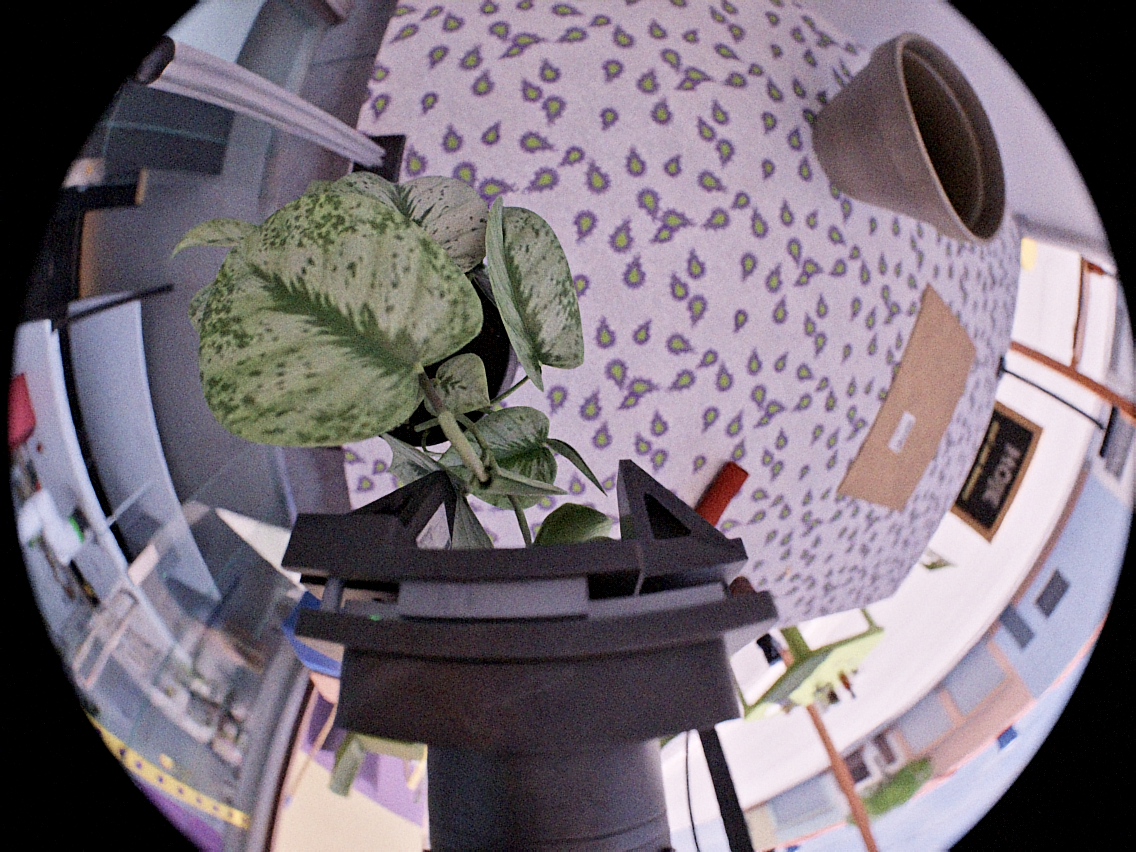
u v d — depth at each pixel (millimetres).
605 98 306
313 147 868
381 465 465
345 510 1484
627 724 52
